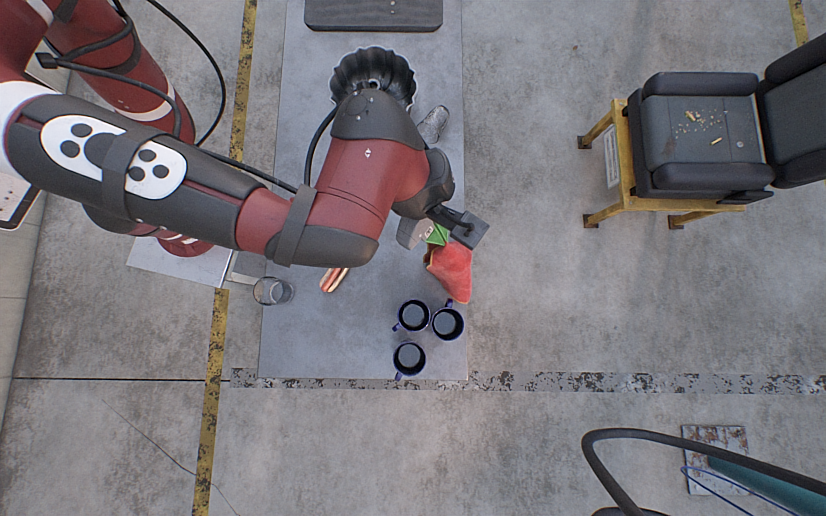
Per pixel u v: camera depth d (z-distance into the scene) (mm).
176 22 435
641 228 1731
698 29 1918
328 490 1535
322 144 970
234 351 1635
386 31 1028
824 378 1611
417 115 984
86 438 1572
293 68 1010
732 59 1887
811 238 1722
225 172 286
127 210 277
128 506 1526
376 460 1555
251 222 281
